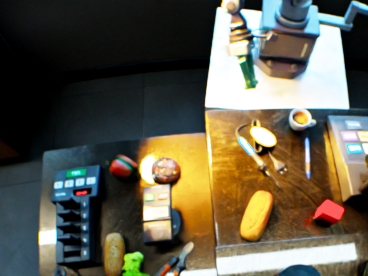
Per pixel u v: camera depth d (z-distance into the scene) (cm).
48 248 97.8
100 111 188.3
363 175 90.2
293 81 116.2
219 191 93.9
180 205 106.0
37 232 170.1
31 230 169.8
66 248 93.9
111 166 98.4
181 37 172.6
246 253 71.2
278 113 101.2
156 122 191.3
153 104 193.4
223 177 94.8
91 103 188.6
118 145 107.2
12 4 118.5
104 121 187.4
